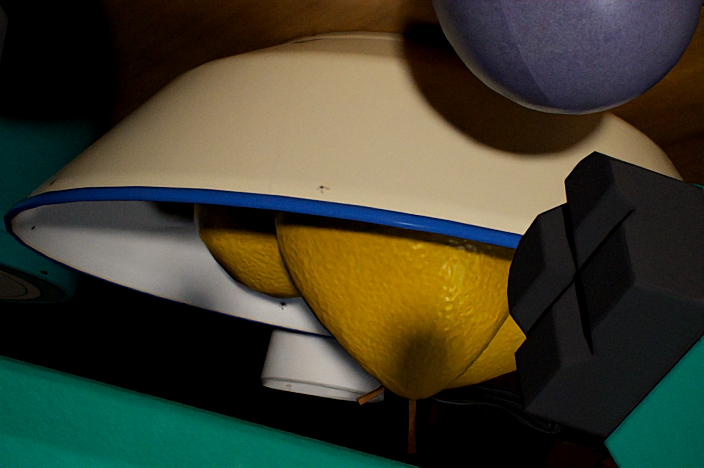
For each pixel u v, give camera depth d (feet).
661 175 0.474
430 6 1.677
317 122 1.589
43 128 2.178
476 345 1.686
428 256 1.621
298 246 1.681
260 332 13.053
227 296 2.257
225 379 13.359
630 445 0.473
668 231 0.458
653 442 0.467
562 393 0.468
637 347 0.454
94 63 2.101
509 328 1.872
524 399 0.474
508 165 1.568
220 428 0.305
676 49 1.219
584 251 0.473
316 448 0.313
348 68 1.657
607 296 0.447
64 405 0.292
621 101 1.243
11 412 0.284
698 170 2.119
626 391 0.467
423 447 15.524
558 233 0.490
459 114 1.608
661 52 1.205
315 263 1.671
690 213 0.468
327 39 1.780
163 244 2.159
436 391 1.711
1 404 0.285
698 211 0.470
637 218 0.455
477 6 1.168
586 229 0.471
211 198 1.522
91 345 13.519
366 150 1.553
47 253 2.017
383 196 1.504
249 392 14.866
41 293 2.356
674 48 1.215
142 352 13.685
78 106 2.238
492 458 15.387
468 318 1.660
